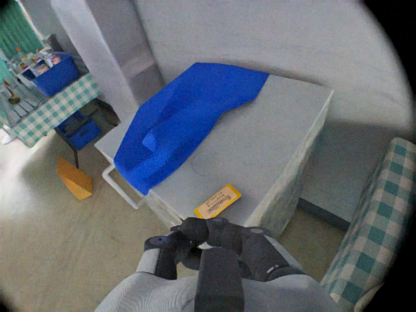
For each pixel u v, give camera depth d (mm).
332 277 381
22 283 1245
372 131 569
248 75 626
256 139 458
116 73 1023
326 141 723
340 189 830
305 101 495
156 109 635
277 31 573
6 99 1563
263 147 439
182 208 396
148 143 505
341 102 585
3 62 1999
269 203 430
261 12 563
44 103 1205
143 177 464
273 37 595
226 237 165
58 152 2134
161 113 596
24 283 1243
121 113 1449
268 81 586
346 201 849
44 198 1735
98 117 2369
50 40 1460
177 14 776
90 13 781
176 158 480
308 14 481
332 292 325
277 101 521
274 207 501
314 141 574
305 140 455
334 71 539
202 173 437
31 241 1465
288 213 839
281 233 1012
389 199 380
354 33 434
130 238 1290
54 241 1415
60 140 2279
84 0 740
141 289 82
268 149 432
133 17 913
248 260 130
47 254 1357
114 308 73
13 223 1638
